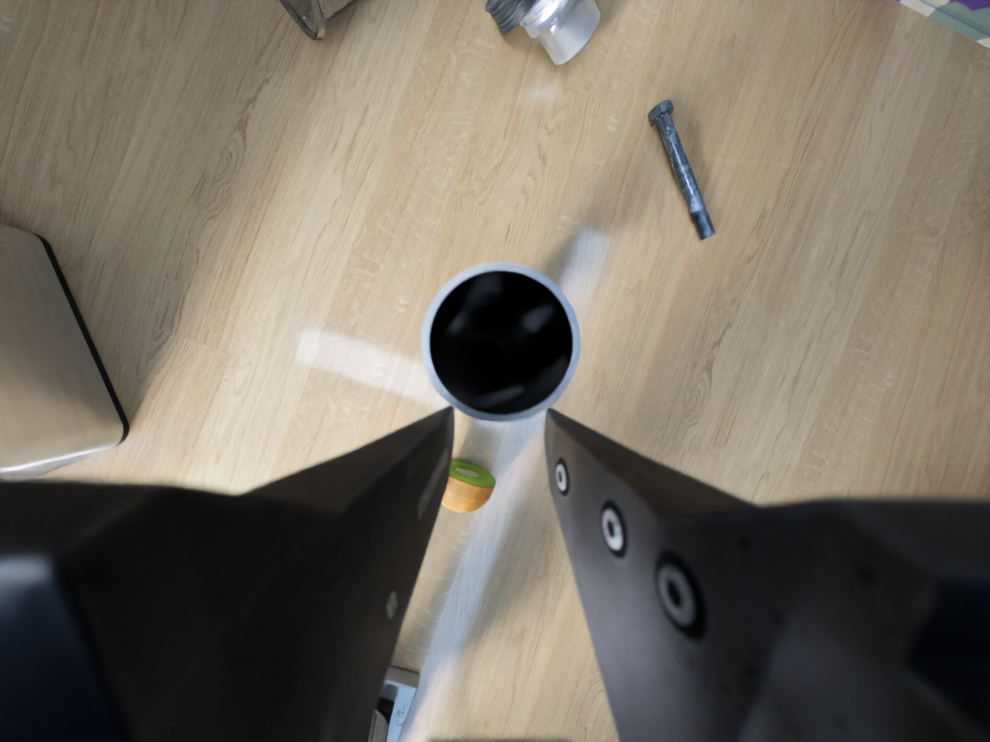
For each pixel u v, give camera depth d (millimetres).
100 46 303
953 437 376
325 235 320
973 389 377
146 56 306
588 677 348
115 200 306
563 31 292
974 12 350
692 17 344
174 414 313
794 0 352
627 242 343
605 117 339
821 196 359
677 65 344
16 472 251
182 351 312
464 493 280
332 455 324
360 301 324
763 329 356
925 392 372
